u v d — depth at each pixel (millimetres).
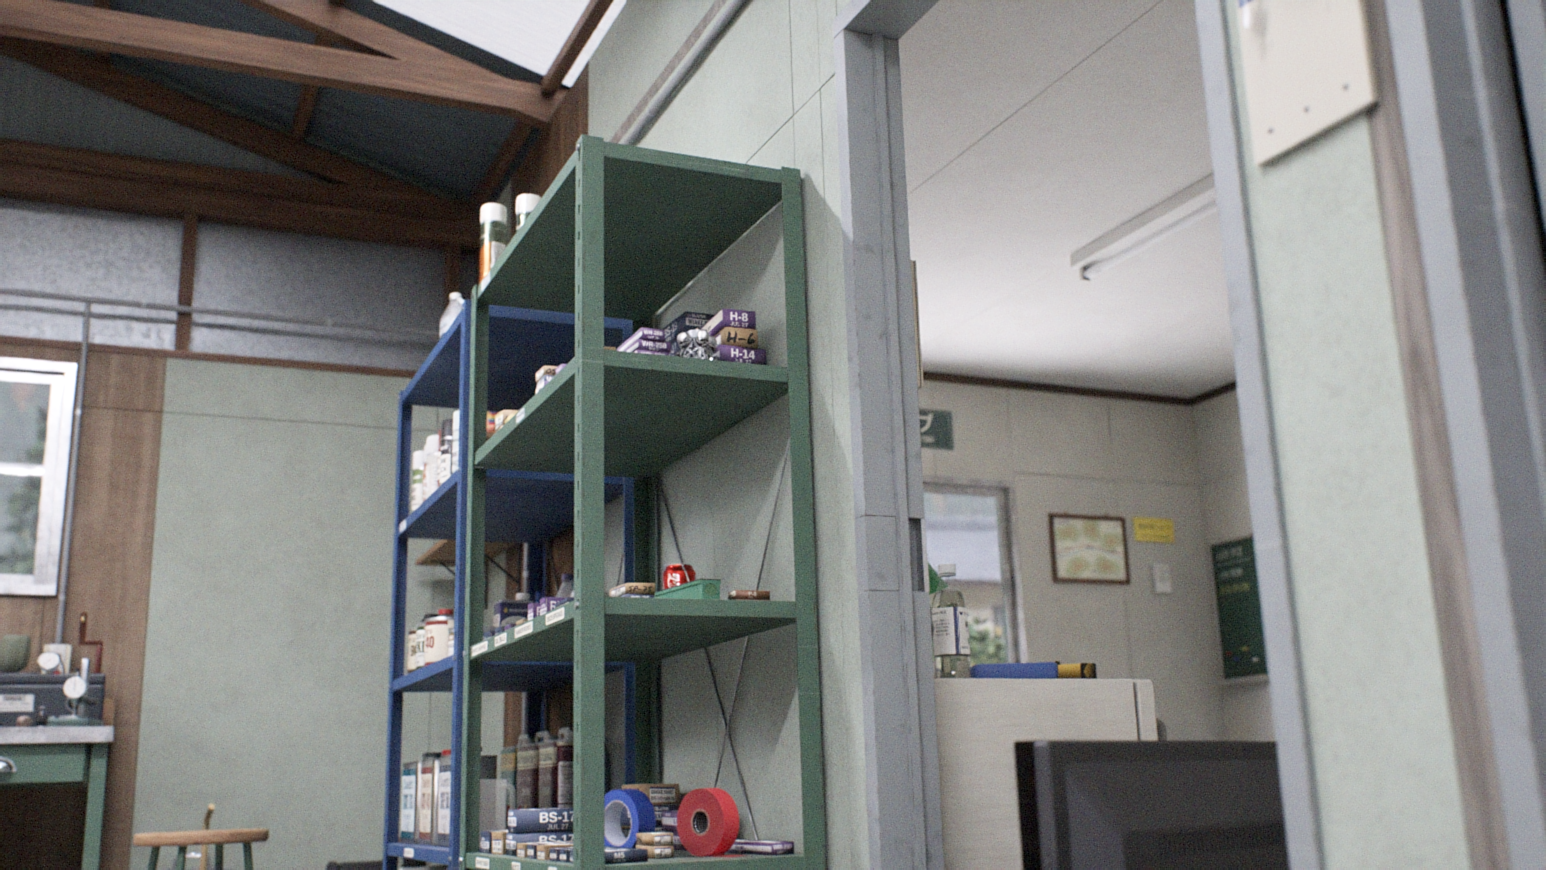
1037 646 6039
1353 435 1478
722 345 2759
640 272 3184
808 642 2537
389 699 3970
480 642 3045
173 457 4811
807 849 2447
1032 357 5971
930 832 2339
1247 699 6218
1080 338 5734
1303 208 1565
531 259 3087
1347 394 1489
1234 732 6276
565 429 2937
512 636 2802
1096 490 6352
